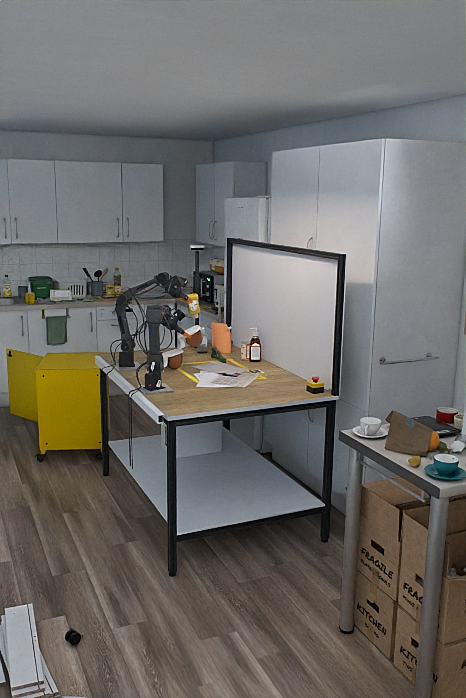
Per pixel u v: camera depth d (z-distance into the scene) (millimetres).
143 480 3968
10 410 5481
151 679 2668
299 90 3601
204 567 3479
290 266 3930
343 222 3745
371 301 3561
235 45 2553
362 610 2966
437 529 2346
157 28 2310
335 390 3549
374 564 2850
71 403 4730
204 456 4347
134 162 6583
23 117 5036
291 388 3689
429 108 3917
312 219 4045
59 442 4783
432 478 2346
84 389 4718
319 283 3655
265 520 3561
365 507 2868
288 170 4266
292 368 4005
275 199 4455
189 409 3301
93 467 4739
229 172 5779
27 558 3543
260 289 4307
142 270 6830
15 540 3725
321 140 5004
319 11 2073
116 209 6289
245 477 4029
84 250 6560
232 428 5267
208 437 4375
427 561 2392
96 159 6435
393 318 3627
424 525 2693
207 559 3556
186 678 2676
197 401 3432
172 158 6723
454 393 3908
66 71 3137
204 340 4477
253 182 5809
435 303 3720
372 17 2134
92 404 4748
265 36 2404
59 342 6011
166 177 6739
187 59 2826
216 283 6024
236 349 4616
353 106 4197
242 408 3343
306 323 3815
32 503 4174
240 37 2424
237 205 4862
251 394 3567
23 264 6362
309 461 4306
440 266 3680
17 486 4414
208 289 6062
